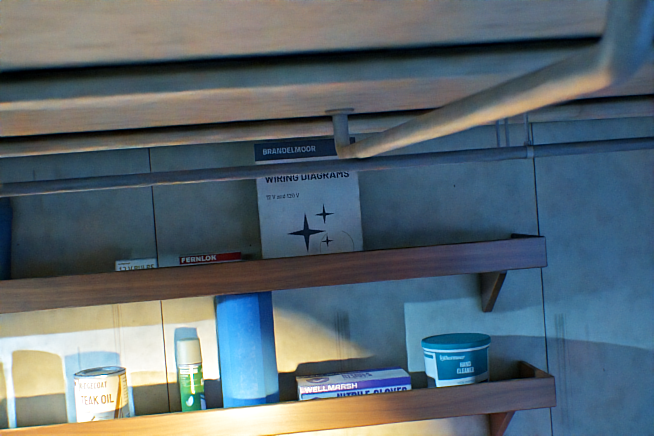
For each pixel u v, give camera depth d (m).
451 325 2.258
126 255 2.173
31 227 2.149
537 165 2.272
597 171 2.288
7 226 2.053
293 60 0.944
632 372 2.309
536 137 2.270
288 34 0.823
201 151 2.186
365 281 2.018
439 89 1.409
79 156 2.157
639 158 2.299
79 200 2.159
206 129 1.707
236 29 0.780
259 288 1.993
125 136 1.691
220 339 2.075
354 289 2.231
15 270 2.148
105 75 0.923
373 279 2.019
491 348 2.270
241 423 1.996
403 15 0.773
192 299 2.192
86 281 1.955
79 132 1.695
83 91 0.922
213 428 1.990
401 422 2.034
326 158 2.104
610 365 2.303
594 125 2.285
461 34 0.896
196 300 2.193
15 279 1.943
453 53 0.960
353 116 1.737
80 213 2.160
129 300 1.965
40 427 1.953
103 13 0.676
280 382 2.218
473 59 0.960
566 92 0.578
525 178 2.270
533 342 2.281
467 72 0.963
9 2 0.618
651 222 2.306
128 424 1.971
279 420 2.004
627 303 2.304
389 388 2.078
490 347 2.270
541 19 0.845
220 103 1.372
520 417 2.282
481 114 0.751
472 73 0.965
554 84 0.586
